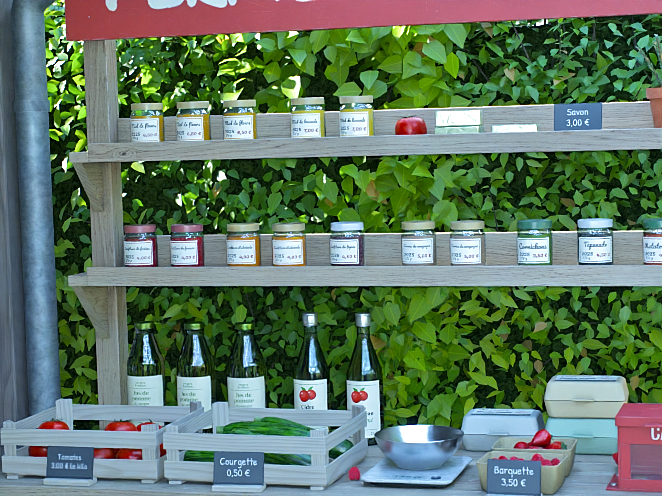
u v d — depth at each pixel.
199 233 3.789
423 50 3.626
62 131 3.847
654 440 2.858
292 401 3.946
